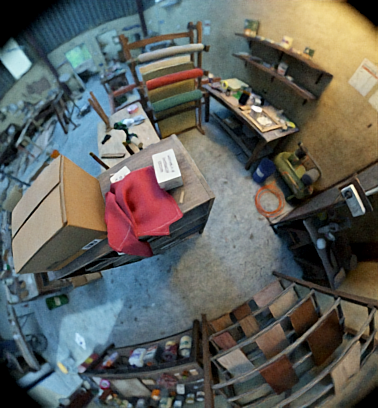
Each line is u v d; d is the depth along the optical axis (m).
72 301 1.339
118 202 0.281
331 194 1.012
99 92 3.092
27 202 0.168
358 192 0.452
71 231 0.183
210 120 2.269
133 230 0.292
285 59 0.771
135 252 0.336
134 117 1.187
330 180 1.188
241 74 1.454
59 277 0.263
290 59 0.727
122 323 1.309
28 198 0.171
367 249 0.770
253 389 0.329
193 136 2.142
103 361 0.980
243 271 1.538
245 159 1.994
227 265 1.567
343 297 0.456
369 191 0.379
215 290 1.479
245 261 1.574
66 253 0.227
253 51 0.983
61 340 1.023
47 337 0.960
